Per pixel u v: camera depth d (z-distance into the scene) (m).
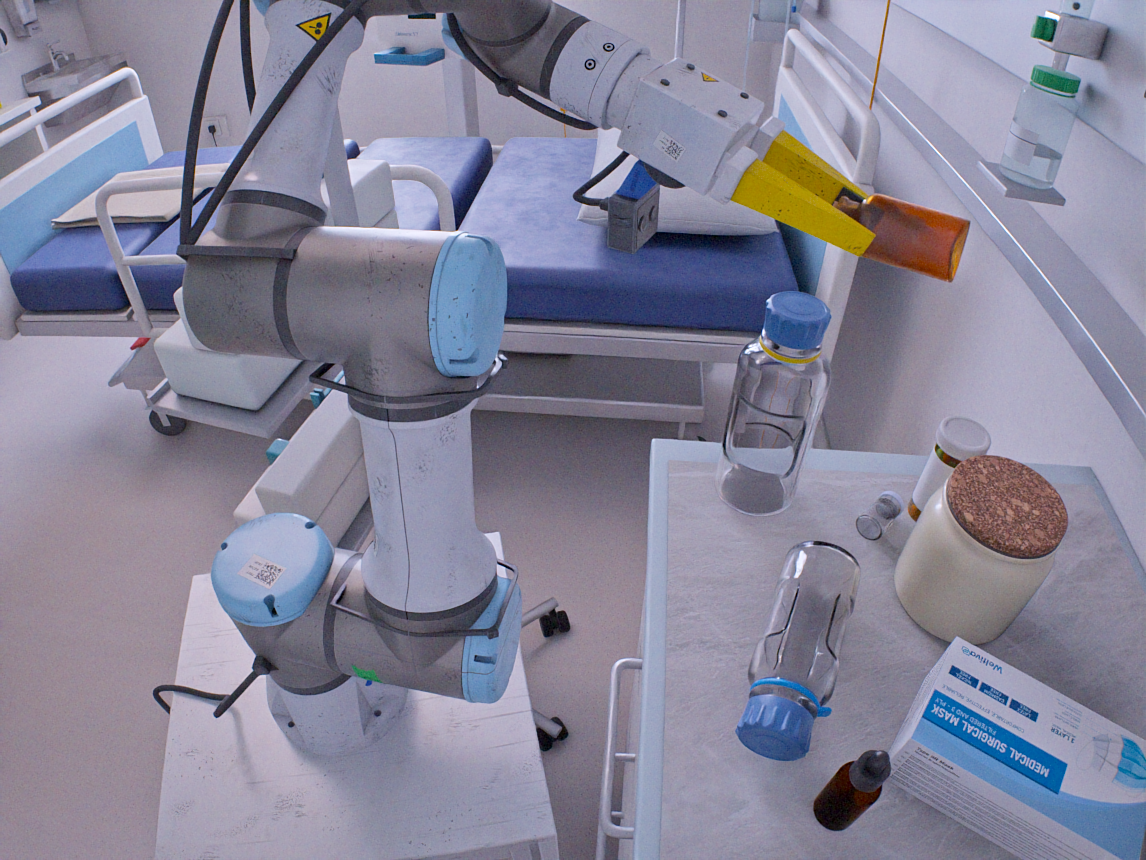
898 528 0.648
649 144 0.424
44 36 2.691
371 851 0.494
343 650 0.446
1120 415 0.558
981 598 0.498
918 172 1.269
